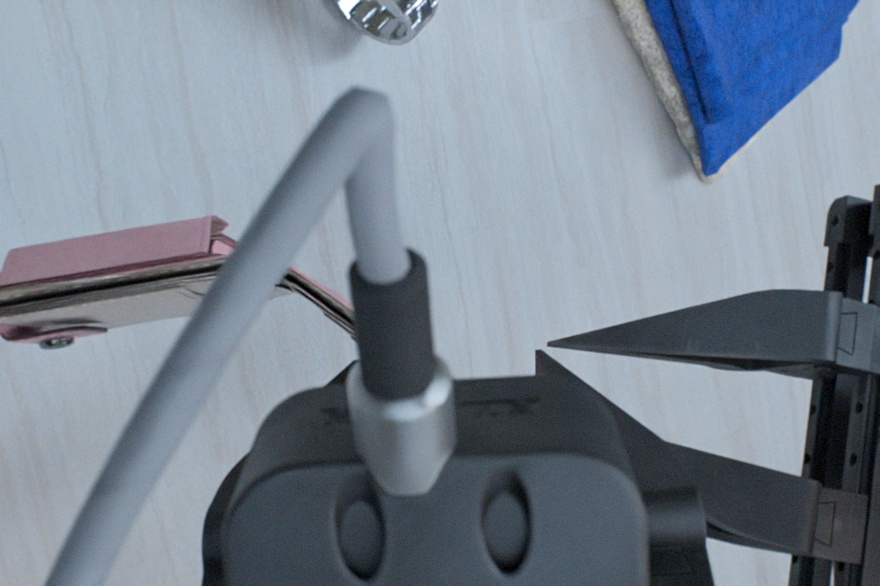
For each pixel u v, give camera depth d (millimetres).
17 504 461
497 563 140
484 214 608
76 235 474
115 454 111
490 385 155
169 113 498
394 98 571
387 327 121
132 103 488
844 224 388
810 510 337
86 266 301
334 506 136
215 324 108
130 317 330
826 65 776
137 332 491
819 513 346
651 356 367
